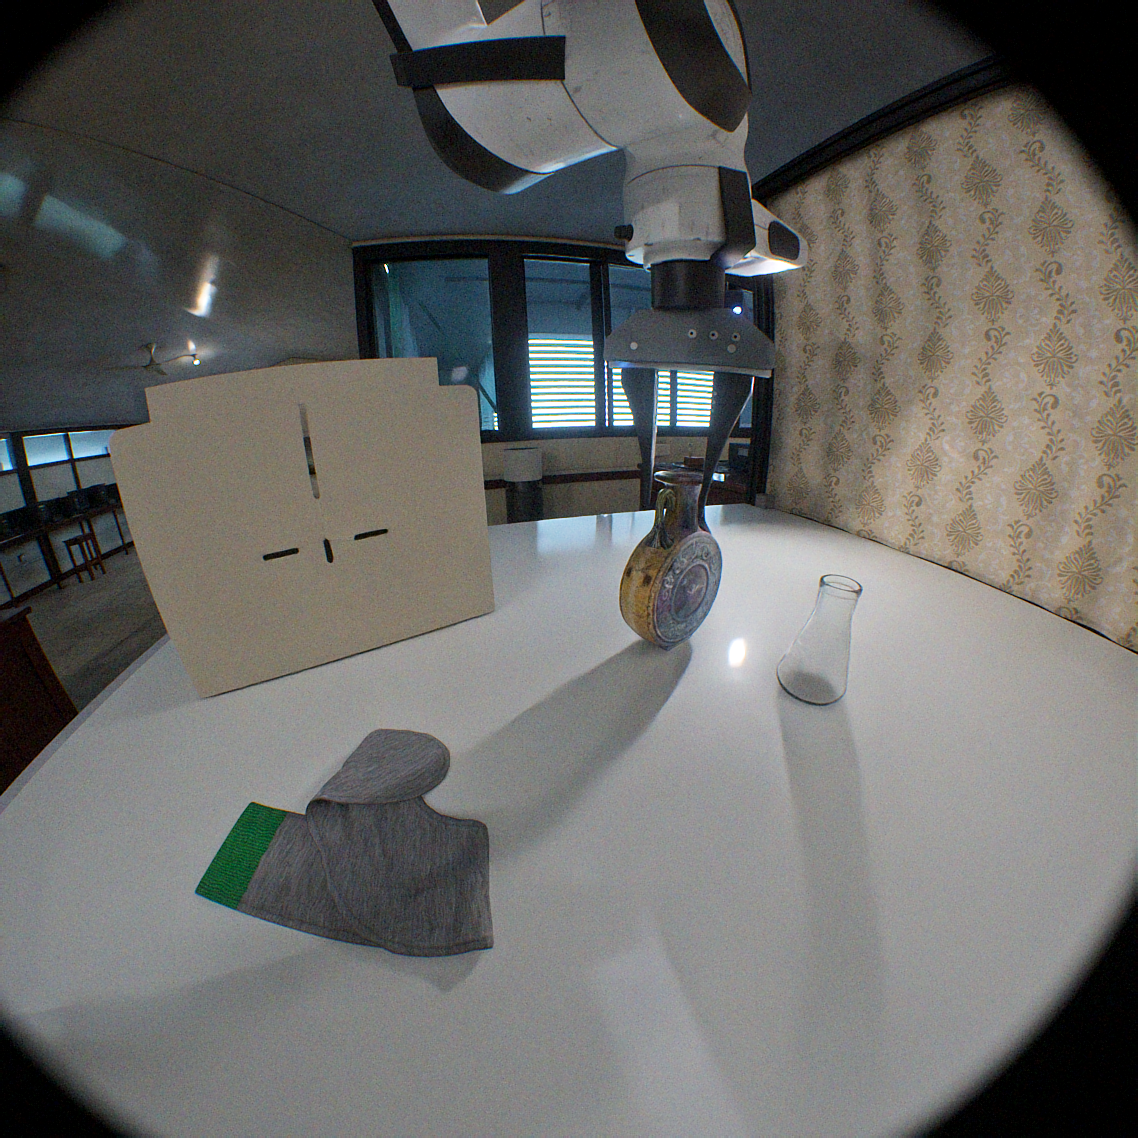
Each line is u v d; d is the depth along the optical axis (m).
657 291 0.208
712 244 0.169
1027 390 0.268
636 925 0.129
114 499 4.521
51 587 3.107
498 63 0.093
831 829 0.151
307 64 0.611
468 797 0.208
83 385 2.816
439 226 1.765
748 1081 0.056
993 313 0.282
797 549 0.583
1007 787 0.122
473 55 0.092
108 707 0.252
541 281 2.591
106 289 1.778
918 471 0.484
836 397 0.637
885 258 0.421
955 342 0.358
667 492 0.292
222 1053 0.060
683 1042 0.077
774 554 0.566
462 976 0.111
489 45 0.085
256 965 0.101
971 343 0.333
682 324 0.214
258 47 0.477
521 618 0.424
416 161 1.236
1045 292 0.191
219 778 0.204
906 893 0.102
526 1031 0.089
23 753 0.656
